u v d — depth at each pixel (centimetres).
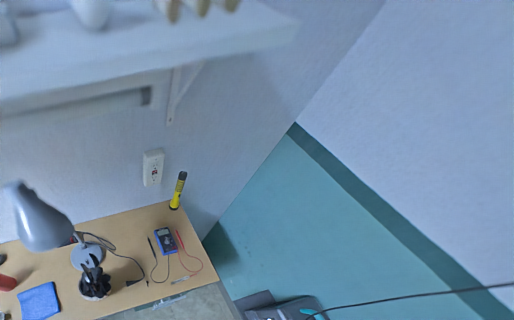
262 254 87.5
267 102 49.1
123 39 21.0
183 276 63.0
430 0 32.1
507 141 29.4
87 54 19.7
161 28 22.0
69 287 62.7
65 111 27.8
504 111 29.0
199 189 77.6
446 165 35.1
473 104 31.1
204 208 95.2
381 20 37.5
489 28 28.4
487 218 32.7
